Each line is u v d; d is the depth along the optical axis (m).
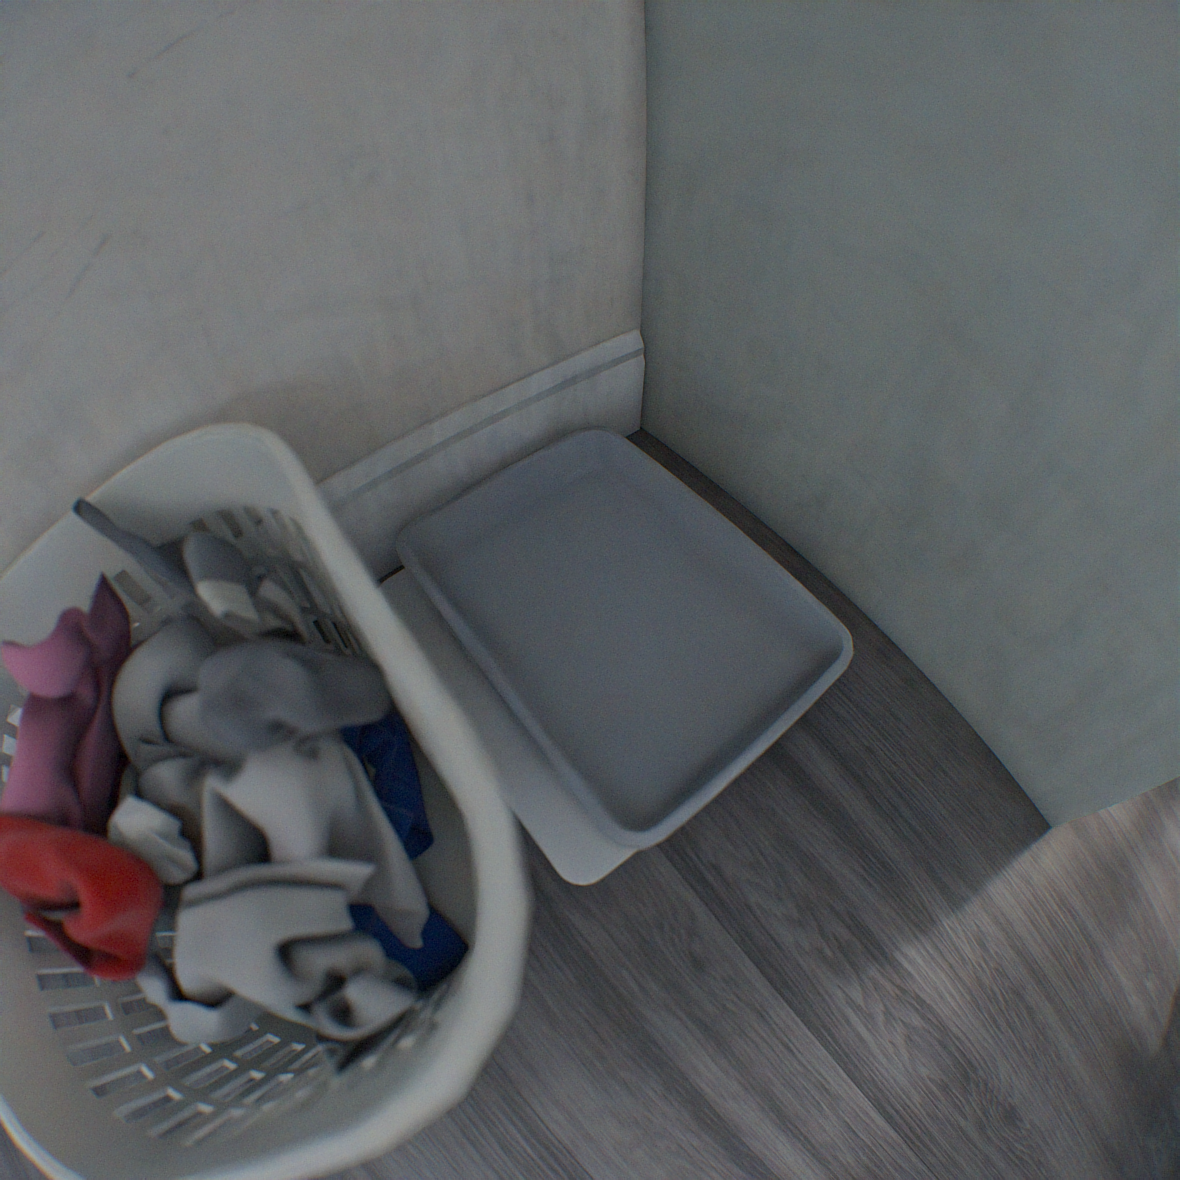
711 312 0.365
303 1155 0.086
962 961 0.254
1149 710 0.175
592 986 0.293
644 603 0.402
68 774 0.199
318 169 0.207
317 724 0.203
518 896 0.124
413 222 0.266
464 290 0.326
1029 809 0.297
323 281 0.264
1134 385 0.122
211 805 0.212
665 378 0.465
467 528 0.446
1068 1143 0.123
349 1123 0.095
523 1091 0.259
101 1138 0.097
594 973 0.298
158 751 0.237
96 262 0.169
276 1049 0.235
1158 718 0.168
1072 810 0.258
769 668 0.364
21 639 0.235
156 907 0.167
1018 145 0.100
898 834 0.313
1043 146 0.089
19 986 0.133
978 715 0.331
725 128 0.233
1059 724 0.254
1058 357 0.157
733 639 0.379
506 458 0.461
